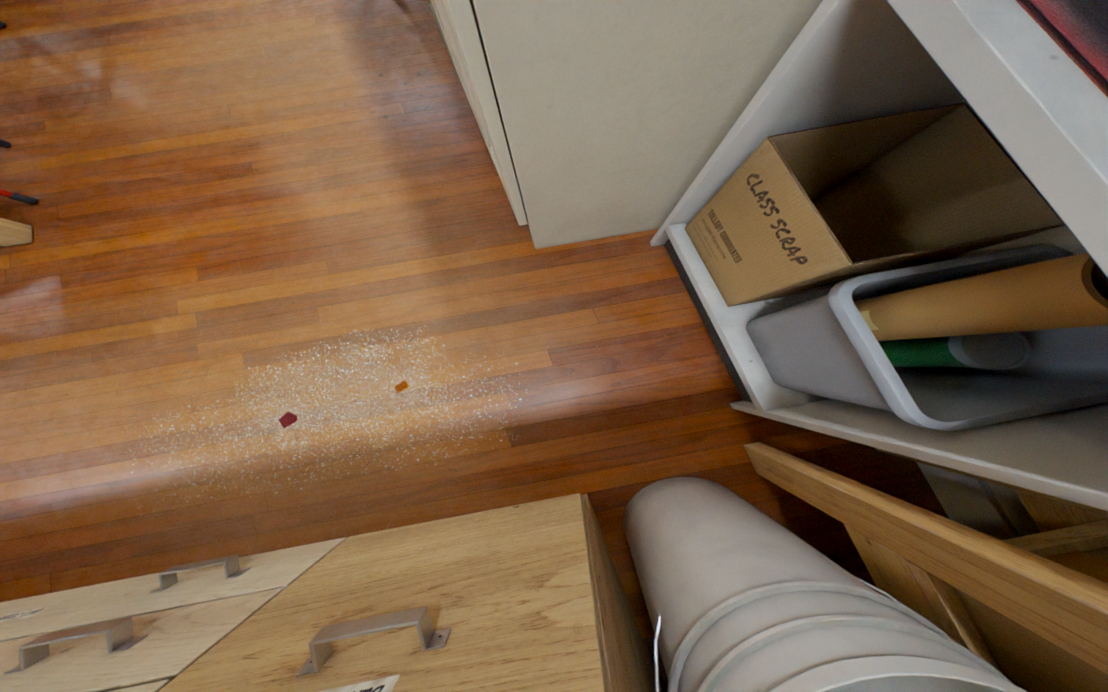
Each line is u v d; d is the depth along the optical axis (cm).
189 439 57.0
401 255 63.8
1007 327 24.6
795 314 37.6
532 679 19.5
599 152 37.0
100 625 30.1
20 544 53.8
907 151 38.1
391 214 65.7
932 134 35.4
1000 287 23.5
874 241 45.6
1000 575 23.2
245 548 53.3
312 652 23.0
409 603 28.4
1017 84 15.1
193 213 66.2
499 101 27.7
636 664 32.7
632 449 56.0
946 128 34.2
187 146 69.5
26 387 59.1
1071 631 20.4
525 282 62.4
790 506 53.9
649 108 31.6
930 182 37.3
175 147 69.5
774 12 24.1
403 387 58.5
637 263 63.0
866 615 24.0
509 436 56.6
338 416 57.6
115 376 59.4
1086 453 21.9
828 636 22.1
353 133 69.8
